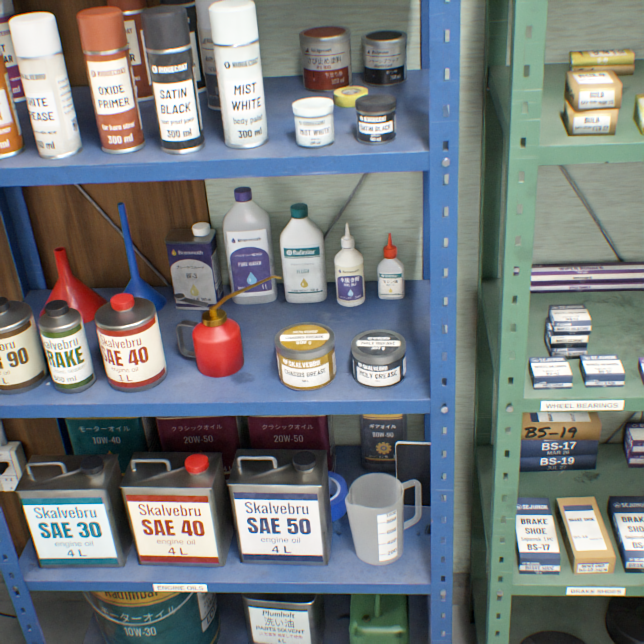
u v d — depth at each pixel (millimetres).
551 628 2130
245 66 1270
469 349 1948
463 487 2150
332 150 1299
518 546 1723
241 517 1721
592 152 1255
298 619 2055
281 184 1783
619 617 2085
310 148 1310
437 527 1630
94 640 2194
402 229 1813
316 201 1796
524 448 1929
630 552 1688
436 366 1450
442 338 1422
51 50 1276
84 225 1863
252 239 1730
